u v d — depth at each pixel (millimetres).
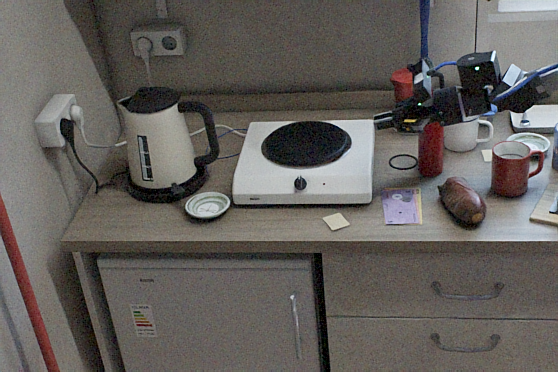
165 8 2077
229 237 1714
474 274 1695
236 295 1836
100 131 2136
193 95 2186
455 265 1688
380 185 1831
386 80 2121
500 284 1696
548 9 1976
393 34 2052
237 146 2036
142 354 1972
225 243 1709
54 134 1762
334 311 1794
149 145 1792
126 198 1878
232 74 2164
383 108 2137
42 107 1794
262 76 2157
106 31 2139
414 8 2009
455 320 1768
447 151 1928
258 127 1966
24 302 1591
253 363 1945
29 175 1728
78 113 1826
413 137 1997
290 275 1786
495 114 2058
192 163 1865
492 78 1567
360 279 1738
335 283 1751
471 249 1644
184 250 1732
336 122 1953
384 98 2120
